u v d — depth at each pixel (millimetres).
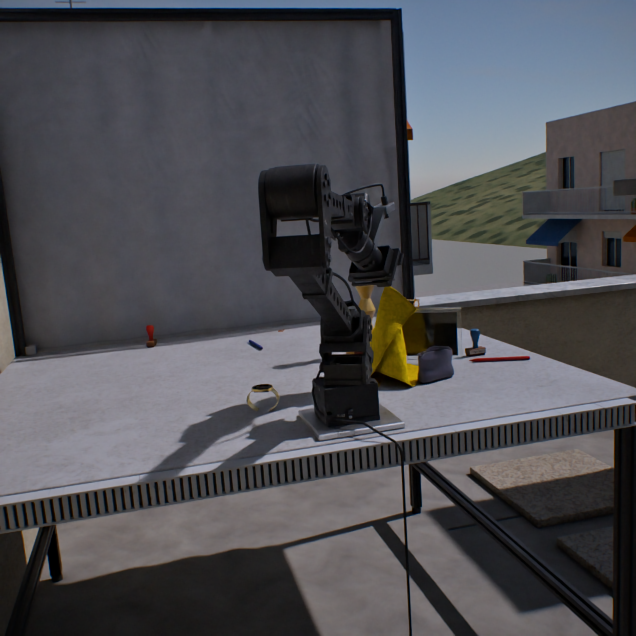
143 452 1121
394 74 2191
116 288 2087
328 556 2171
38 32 1941
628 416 1210
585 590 1892
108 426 1274
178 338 2123
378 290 2325
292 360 1711
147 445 1154
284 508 2538
